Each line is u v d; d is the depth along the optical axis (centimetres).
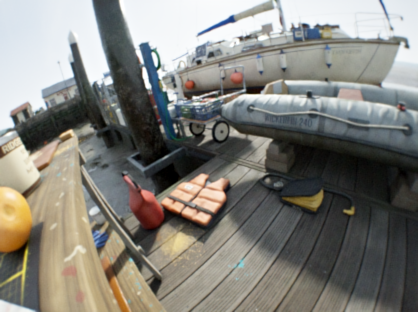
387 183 78.0
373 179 87.2
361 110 63.7
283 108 99.5
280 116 100.8
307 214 87.5
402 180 55.8
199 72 486.8
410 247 35.4
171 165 248.8
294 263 64.6
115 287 47.8
